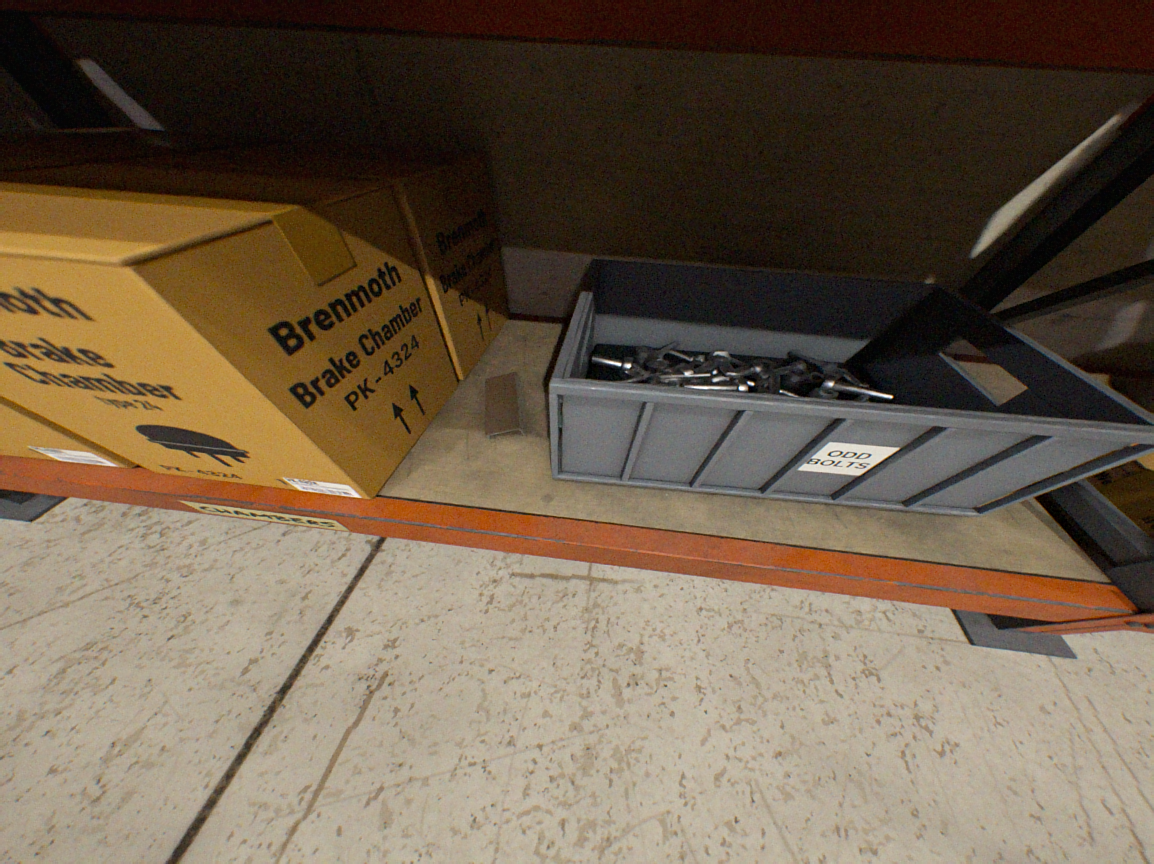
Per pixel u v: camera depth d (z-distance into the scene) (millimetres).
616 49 371
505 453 405
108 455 345
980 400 357
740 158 434
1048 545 348
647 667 367
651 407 258
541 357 555
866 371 507
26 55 407
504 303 607
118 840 270
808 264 528
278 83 427
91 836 270
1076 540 501
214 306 185
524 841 278
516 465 393
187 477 361
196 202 213
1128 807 307
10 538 436
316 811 285
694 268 431
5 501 460
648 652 377
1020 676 375
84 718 319
